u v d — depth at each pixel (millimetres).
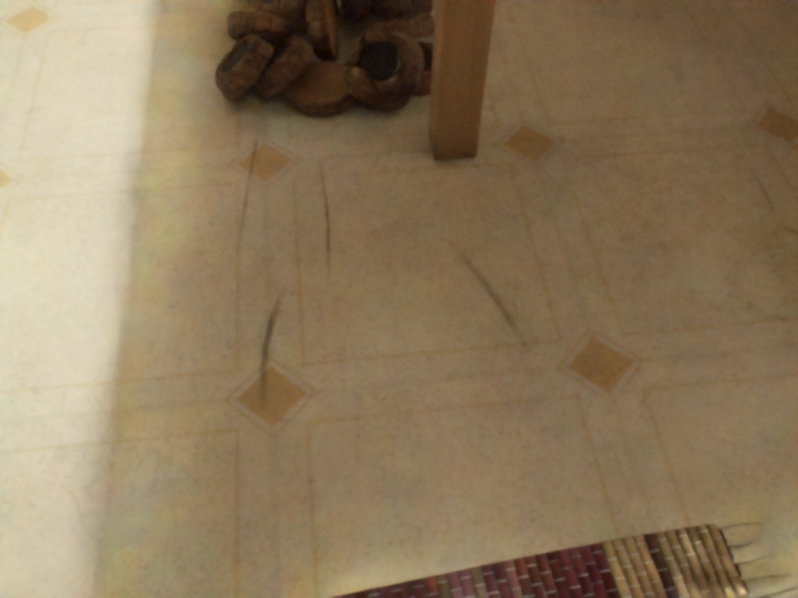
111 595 614
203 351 749
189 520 651
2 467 676
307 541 642
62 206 859
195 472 675
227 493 665
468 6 756
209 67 1007
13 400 715
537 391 728
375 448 691
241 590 618
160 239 833
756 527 654
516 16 1084
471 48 794
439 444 694
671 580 622
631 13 1092
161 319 771
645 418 713
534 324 773
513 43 1047
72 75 994
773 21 1085
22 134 927
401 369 740
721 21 1084
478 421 709
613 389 730
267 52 931
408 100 940
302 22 1040
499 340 761
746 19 1087
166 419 706
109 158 905
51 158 904
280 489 668
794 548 644
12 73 994
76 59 1013
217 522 650
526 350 755
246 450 688
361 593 613
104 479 671
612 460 688
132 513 654
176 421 705
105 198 867
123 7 1083
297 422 705
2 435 694
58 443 691
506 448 694
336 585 621
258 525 649
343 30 1059
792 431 708
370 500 663
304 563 631
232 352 749
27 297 785
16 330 761
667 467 685
